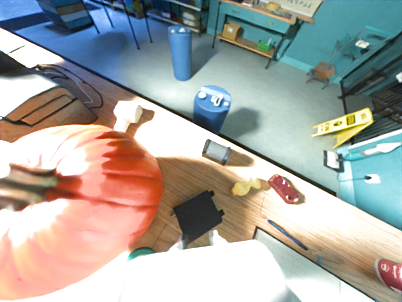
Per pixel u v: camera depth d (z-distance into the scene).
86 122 0.368
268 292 0.096
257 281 0.108
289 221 0.319
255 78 2.299
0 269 0.091
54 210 0.108
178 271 0.125
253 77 2.308
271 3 2.027
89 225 0.117
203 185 0.340
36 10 2.716
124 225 0.142
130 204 0.149
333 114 2.060
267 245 0.278
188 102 1.787
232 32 2.381
